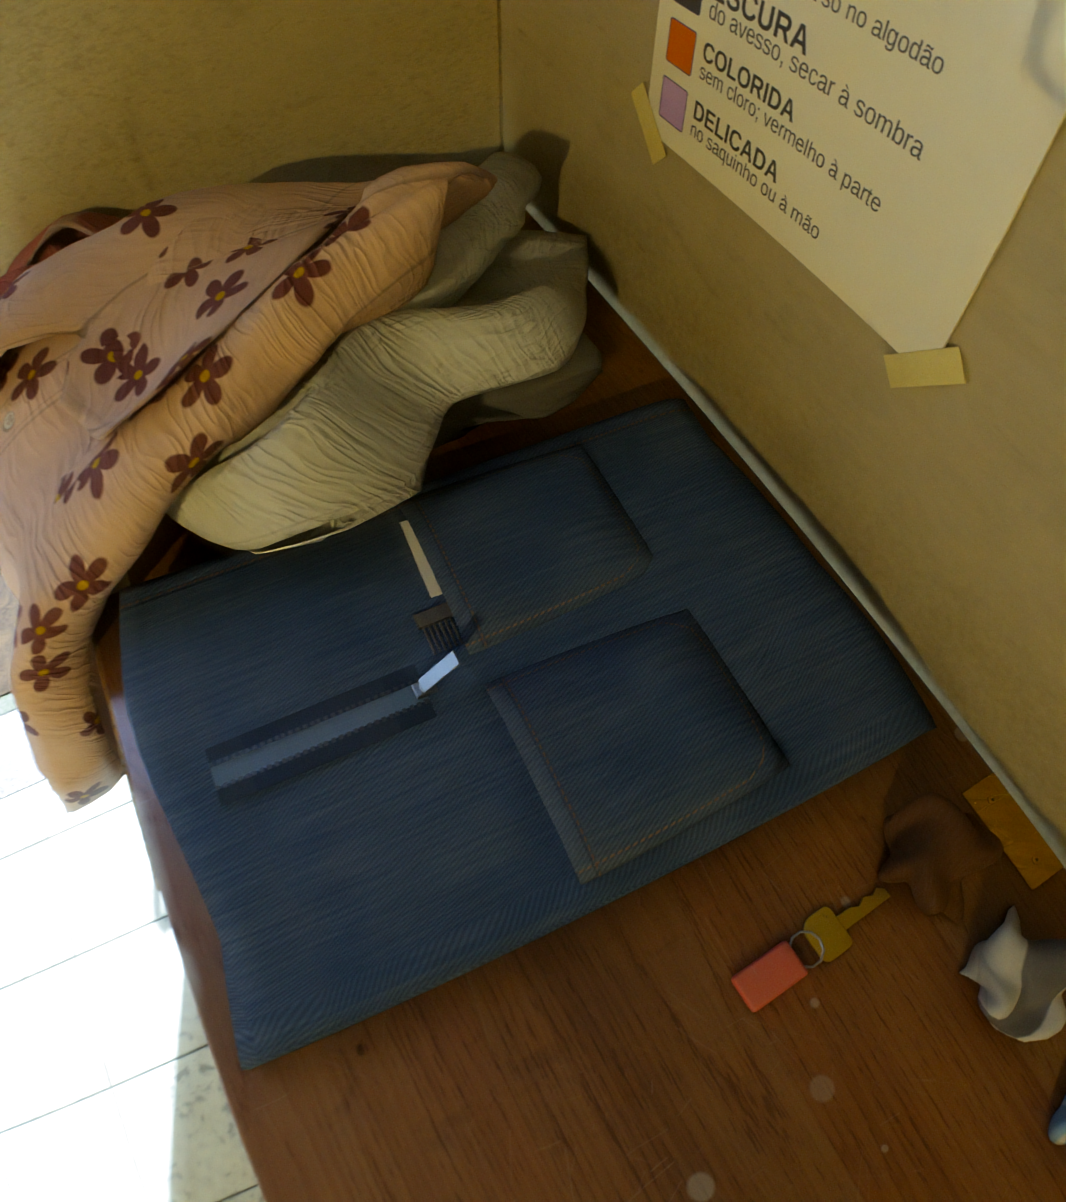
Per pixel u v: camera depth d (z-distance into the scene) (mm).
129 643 429
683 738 392
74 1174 902
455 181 409
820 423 471
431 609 439
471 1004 367
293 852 373
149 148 563
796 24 345
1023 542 363
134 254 462
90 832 1145
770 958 373
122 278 460
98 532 401
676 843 381
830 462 477
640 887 394
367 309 413
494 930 360
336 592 448
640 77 481
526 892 368
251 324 386
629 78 492
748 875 398
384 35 578
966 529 395
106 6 467
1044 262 293
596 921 387
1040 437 331
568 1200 323
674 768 384
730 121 420
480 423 531
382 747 400
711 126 436
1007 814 411
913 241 345
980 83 277
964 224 316
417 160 684
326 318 398
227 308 410
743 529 472
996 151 286
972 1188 319
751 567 457
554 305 497
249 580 453
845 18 319
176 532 507
